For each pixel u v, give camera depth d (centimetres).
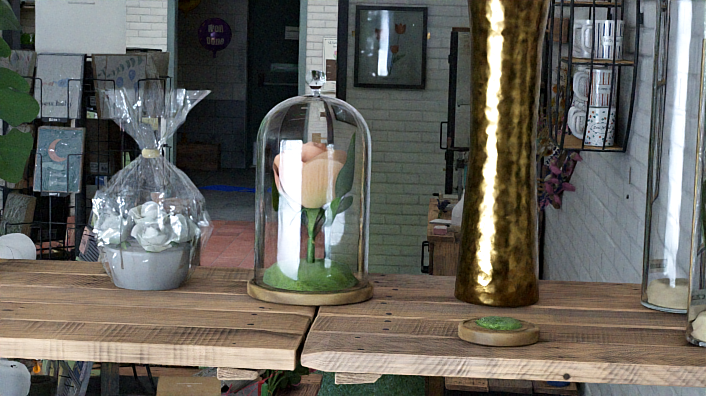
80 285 148.1
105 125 420.1
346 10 867.9
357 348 123.6
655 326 136.1
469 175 144.1
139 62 384.4
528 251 143.3
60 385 341.3
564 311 142.2
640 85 349.0
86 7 400.0
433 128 874.5
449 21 866.2
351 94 875.2
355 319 135.7
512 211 142.1
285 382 353.1
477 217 143.0
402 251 884.9
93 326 129.2
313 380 371.2
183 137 1685.4
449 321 136.0
